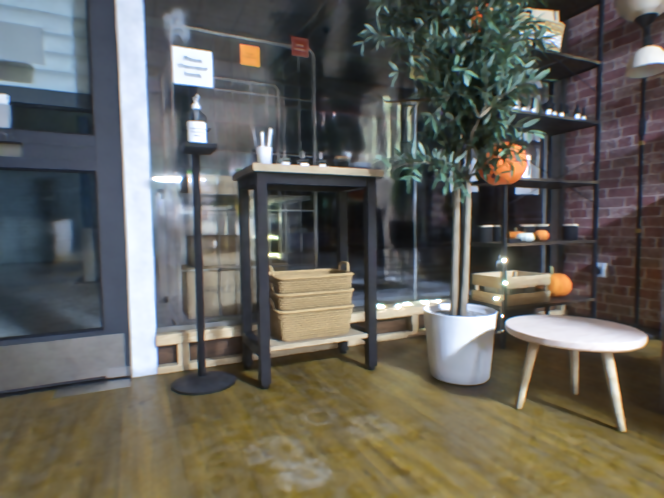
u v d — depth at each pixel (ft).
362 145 37.206
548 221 8.690
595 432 4.145
